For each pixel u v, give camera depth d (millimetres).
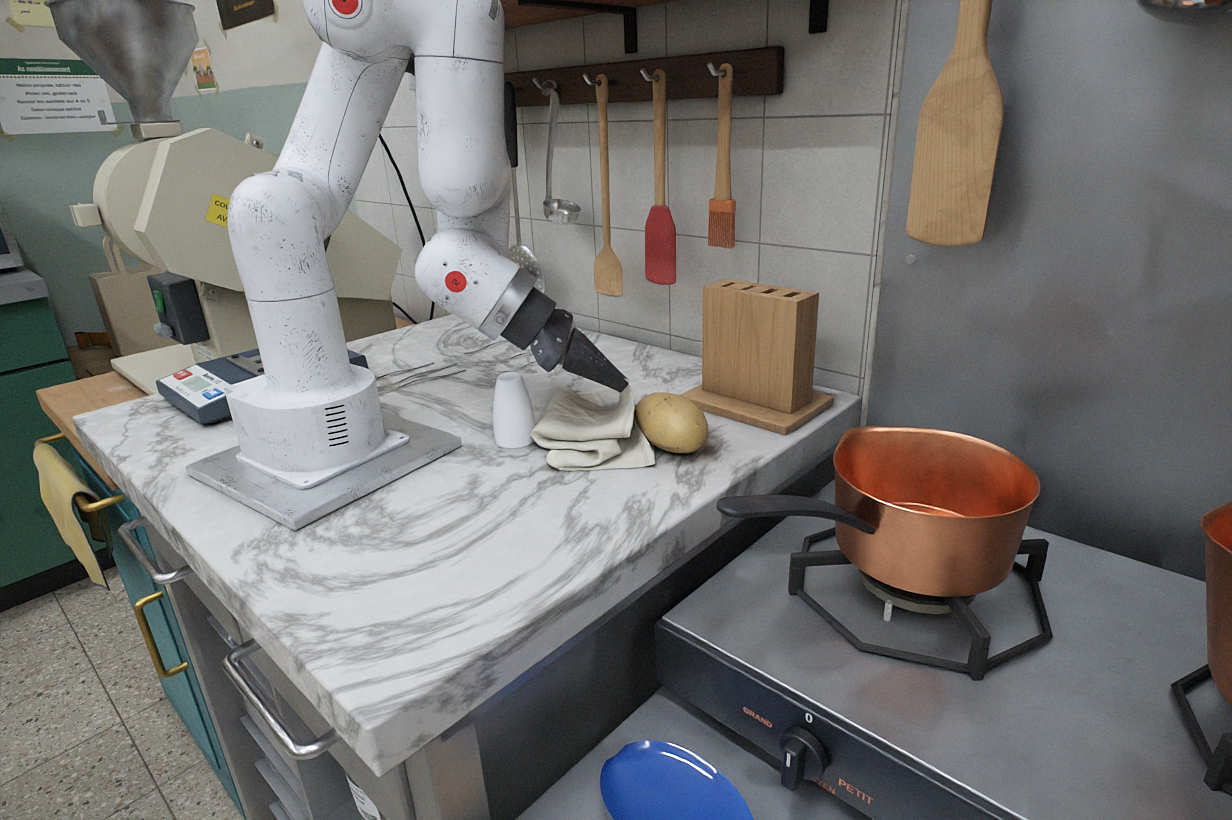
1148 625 584
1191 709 495
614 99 971
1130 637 572
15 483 1847
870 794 500
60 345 1848
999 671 544
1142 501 699
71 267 2327
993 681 535
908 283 791
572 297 1183
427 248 670
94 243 2357
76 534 1071
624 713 692
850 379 877
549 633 528
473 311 682
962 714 508
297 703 657
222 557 597
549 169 1056
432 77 606
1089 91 628
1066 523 755
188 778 1427
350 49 594
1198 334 629
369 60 646
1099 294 670
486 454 757
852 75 763
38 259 2260
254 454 716
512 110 1072
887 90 744
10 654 1788
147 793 1401
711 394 857
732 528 766
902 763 473
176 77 1151
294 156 724
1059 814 435
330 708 466
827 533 716
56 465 1127
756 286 811
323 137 722
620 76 952
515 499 667
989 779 459
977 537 532
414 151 1365
